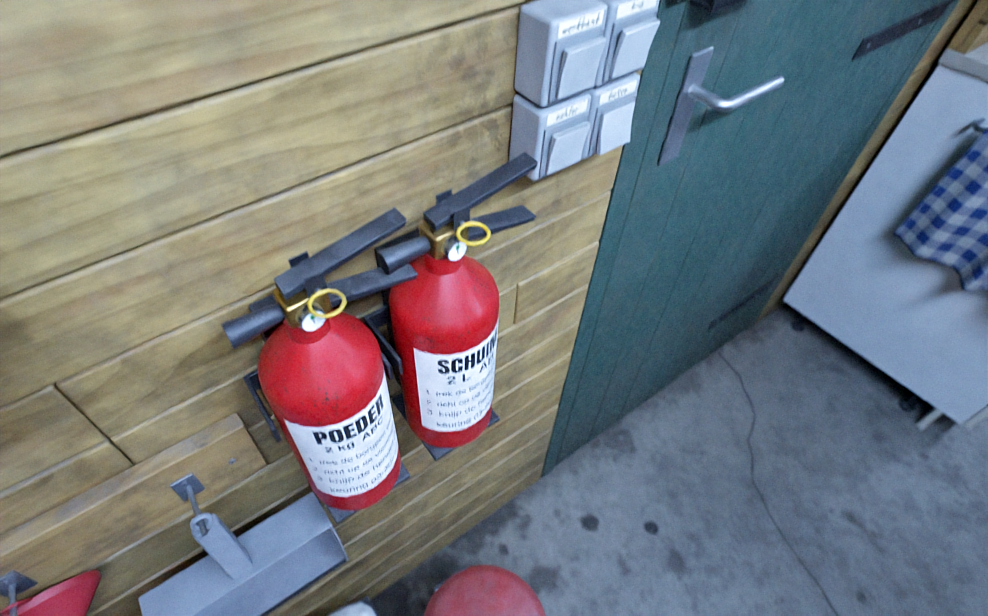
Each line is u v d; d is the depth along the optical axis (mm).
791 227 1411
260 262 506
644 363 1405
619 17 508
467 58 496
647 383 1542
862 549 1406
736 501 1481
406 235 590
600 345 1144
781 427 1623
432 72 483
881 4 907
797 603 1325
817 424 1630
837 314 1670
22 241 376
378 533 1084
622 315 1110
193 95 381
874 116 1239
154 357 504
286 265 526
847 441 1596
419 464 990
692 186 927
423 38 458
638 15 518
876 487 1510
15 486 508
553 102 525
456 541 1410
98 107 353
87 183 377
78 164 367
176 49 357
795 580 1357
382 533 1096
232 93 398
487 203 643
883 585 1353
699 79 725
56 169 361
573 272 871
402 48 452
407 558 1293
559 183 700
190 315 497
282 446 711
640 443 1587
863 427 1625
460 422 645
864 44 960
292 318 433
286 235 504
